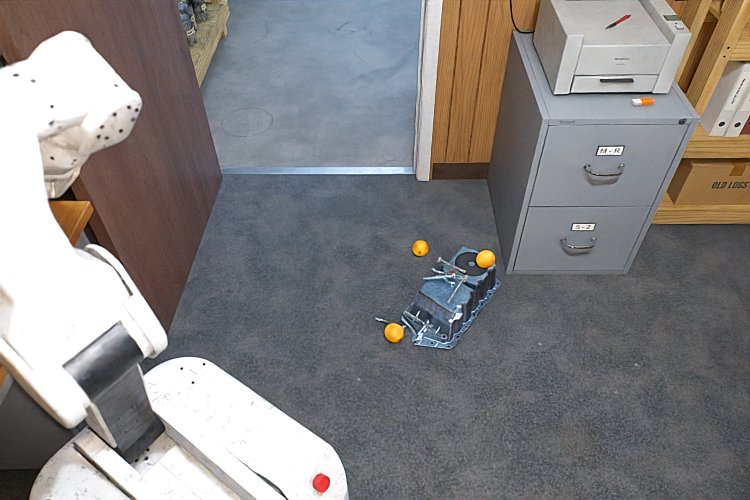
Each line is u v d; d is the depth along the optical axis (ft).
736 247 7.725
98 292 3.196
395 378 6.358
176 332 6.805
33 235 2.797
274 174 8.854
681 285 7.271
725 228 7.977
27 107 2.596
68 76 2.793
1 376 3.663
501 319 6.913
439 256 7.637
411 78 10.819
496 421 6.001
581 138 5.893
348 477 5.603
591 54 5.674
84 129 2.925
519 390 6.250
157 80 6.313
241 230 7.999
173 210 6.835
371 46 11.696
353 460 5.719
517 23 7.026
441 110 7.900
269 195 8.512
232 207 8.331
